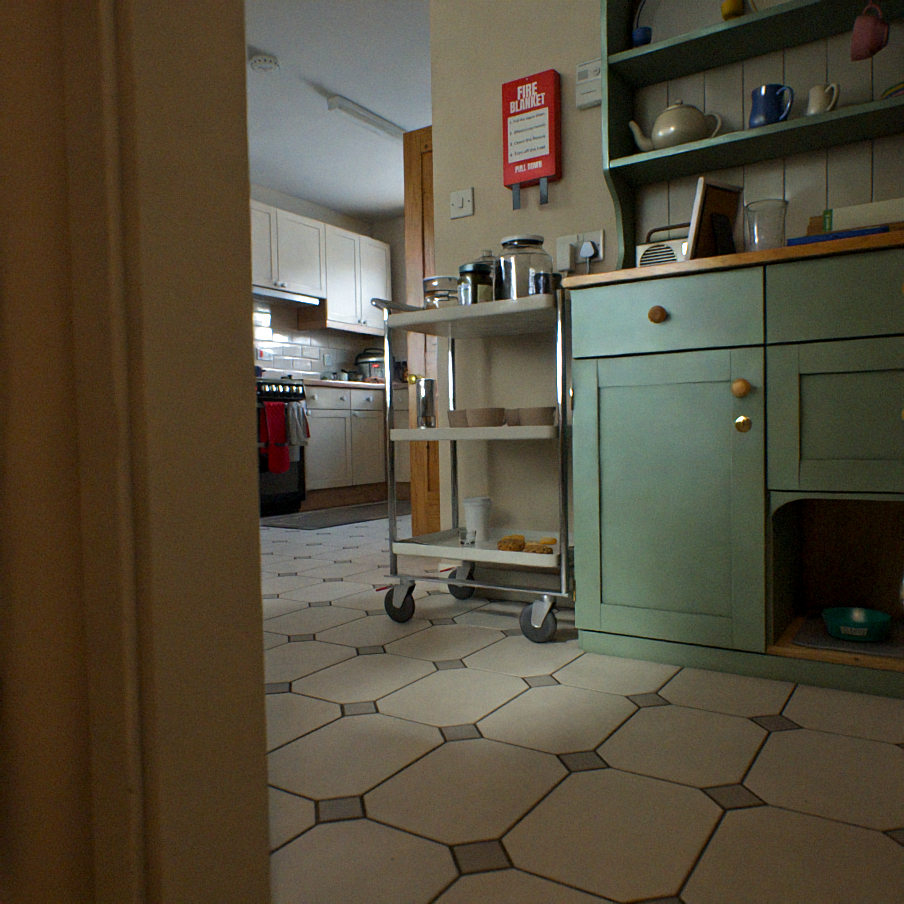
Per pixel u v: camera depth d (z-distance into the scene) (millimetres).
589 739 1284
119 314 622
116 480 624
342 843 973
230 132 694
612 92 1940
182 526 651
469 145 2373
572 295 1764
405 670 1679
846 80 1787
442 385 2467
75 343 647
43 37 646
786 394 1522
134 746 635
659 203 2039
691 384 1632
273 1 3226
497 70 2308
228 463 693
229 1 692
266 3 3240
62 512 662
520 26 2260
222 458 687
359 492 5712
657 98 2030
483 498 2281
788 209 1867
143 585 633
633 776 1144
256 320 5533
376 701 1490
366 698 1506
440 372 2469
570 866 912
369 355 6281
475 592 2415
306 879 896
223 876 690
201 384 667
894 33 1730
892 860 911
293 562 3140
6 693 623
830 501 1847
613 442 1733
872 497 1449
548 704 1452
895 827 986
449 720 1382
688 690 1514
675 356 1640
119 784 640
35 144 641
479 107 2348
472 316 1907
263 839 730
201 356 667
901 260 1405
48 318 651
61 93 660
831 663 1509
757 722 1346
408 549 2045
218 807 685
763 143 1776
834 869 894
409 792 1108
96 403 634
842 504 1833
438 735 1314
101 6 609
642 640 1714
